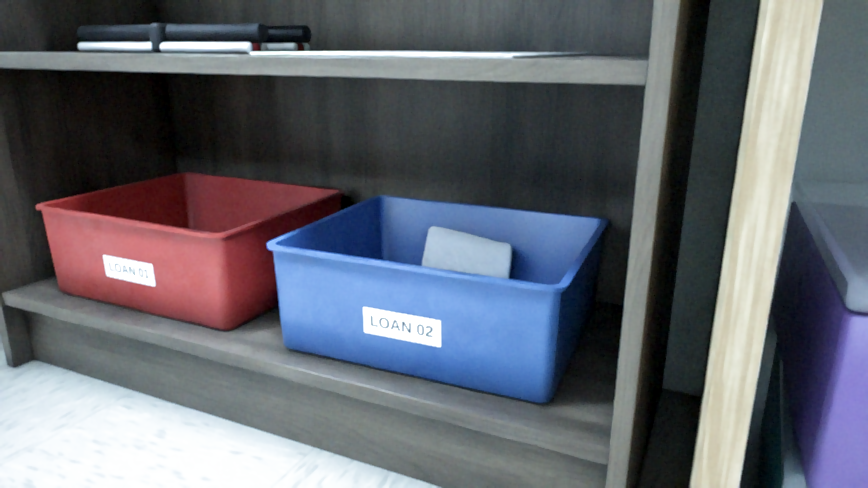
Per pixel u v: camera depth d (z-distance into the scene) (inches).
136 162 43.20
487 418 24.16
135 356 34.06
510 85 34.21
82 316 33.42
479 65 20.61
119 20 40.65
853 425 12.41
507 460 25.53
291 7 38.71
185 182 43.59
